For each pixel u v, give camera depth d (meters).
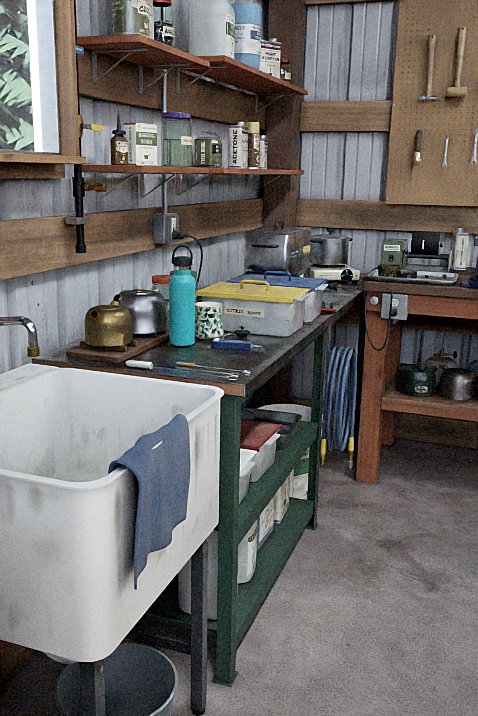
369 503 3.002
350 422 2.813
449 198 3.378
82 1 2.007
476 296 2.786
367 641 2.119
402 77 3.329
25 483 1.167
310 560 2.552
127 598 1.272
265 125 3.484
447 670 2.004
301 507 2.691
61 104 1.840
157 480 1.300
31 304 1.926
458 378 3.022
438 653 2.074
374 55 3.406
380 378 3.075
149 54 2.059
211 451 1.599
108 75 2.102
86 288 2.178
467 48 3.209
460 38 3.162
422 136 3.357
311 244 3.311
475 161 3.257
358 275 3.246
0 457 1.606
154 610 2.047
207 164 2.684
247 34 2.797
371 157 3.519
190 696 1.885
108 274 2.293
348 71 3.481
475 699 1.897
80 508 1.143
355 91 3.472
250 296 2.165
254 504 2.003
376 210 3.529
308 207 3.643
